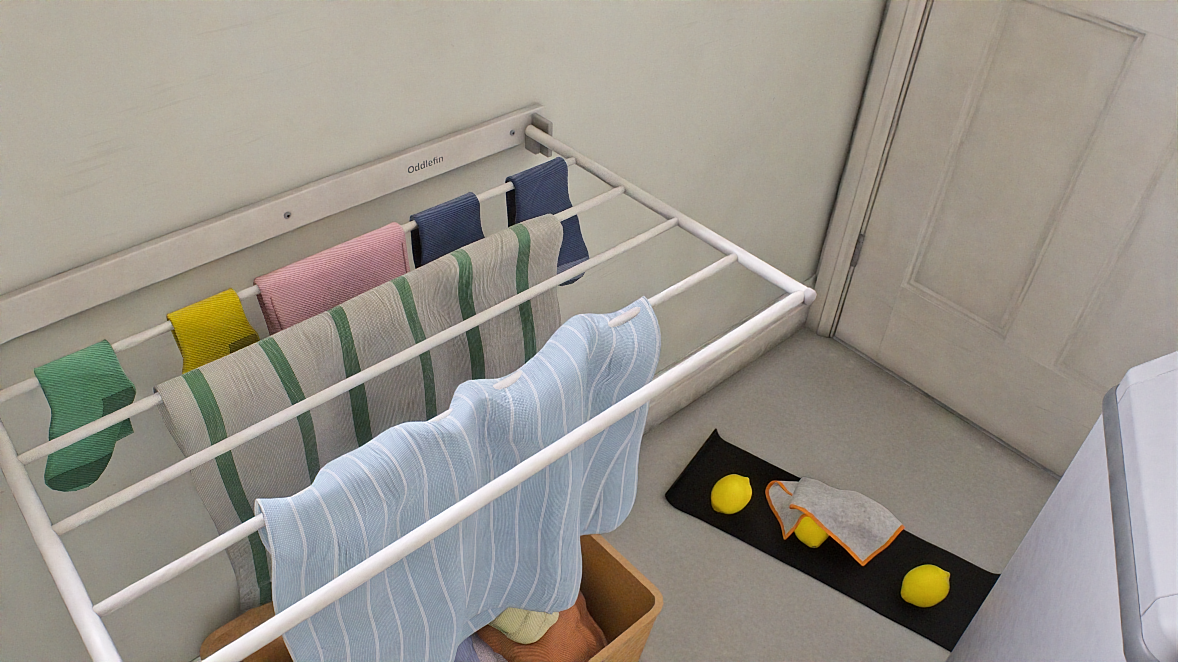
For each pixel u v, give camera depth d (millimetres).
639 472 1583
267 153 825
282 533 574
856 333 1843
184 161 771
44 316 743
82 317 780
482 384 680
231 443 627
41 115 669
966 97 1438
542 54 1000
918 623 1362
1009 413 1635
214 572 1072
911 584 1361
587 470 897
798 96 1433
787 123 1454
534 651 1136
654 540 1469
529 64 994
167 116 740
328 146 868
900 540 1485
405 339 790
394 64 870
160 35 700
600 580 1230
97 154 715
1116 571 749
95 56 674
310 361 729
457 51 915
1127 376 860
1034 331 1524
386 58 860
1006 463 1638
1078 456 938
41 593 905
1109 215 1340
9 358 752
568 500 771
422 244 866
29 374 773
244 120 791
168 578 542
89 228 743
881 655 1321
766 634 1342
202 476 705
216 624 1125
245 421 705
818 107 1497
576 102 1080
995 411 1657
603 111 1123
